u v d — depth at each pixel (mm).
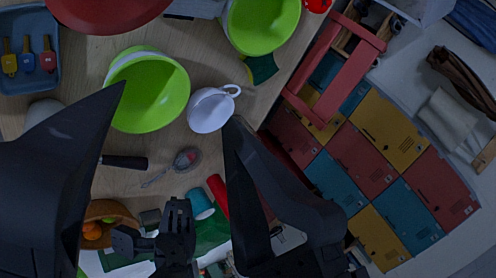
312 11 373
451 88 1110
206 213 733
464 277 1035
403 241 1161
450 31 1027
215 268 7878
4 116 193
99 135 57
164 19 281
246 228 94
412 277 1321
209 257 6426
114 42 260
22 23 143
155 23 278
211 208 682
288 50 483
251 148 97
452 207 916
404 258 1140
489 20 717
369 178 1367
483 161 914
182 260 239
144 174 517
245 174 106
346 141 1486
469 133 1030
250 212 99
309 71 728
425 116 1250
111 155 386
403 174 1181
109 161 377
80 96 280
